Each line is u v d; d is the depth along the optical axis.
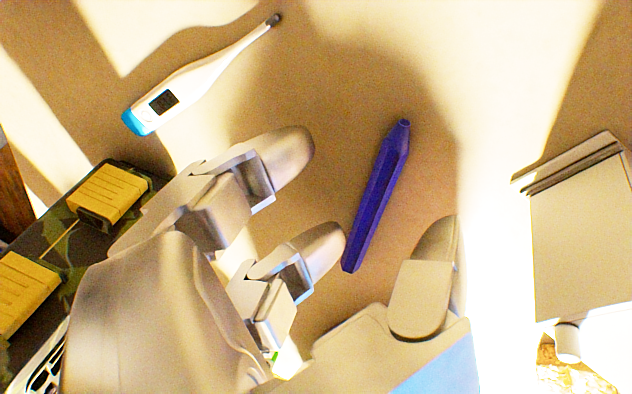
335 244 0.198
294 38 0.172
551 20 0.134
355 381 0.090
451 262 0.112
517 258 0.214
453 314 0.100
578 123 0.154
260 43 0.179
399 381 0.086
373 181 0.198
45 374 0.200
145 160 0.271
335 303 0.314
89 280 0.105
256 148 0.161
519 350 0.271
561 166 0.166
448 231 0.125
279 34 0.173
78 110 0.259
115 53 0.214
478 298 0.248
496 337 0.270
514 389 0.309
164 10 0.185
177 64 0.204
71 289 0.205
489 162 0.180
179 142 0.246
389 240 0.240
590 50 0.136
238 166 0.168
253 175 0.163
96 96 0.243
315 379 0.093
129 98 0.234
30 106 0.275
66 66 0.234
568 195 0.159
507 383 0.306
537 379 0.264
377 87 0.174
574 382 0.249
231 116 0.215
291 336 0.386
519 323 0.251
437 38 0.151
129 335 0.085
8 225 3.016
